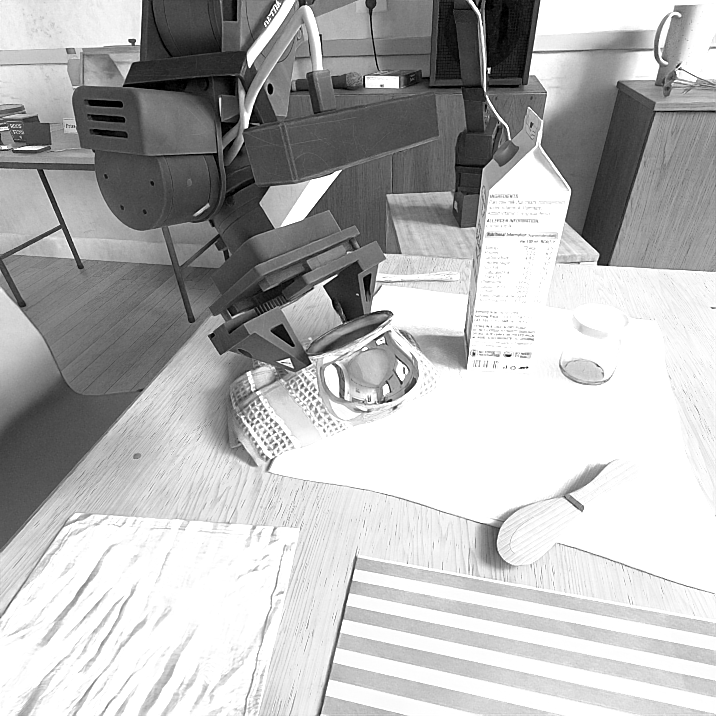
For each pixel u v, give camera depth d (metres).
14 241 2.679
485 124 0.829
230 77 0.279
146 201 0.268
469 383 0.534
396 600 0.341
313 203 0.308
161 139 0.249
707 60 1.593
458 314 0.655
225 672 0.307
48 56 2.031
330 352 0.292
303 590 0.351
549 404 0.501
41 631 0.332
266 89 0.289
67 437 0.897
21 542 0.392
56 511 0.416
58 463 0.845
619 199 1.539
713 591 0.338
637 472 0.412
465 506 0.403
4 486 0.804
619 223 1.516
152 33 0.288
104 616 0.340
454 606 0.336
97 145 0.258
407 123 0.262
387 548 0.376
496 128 0.847
